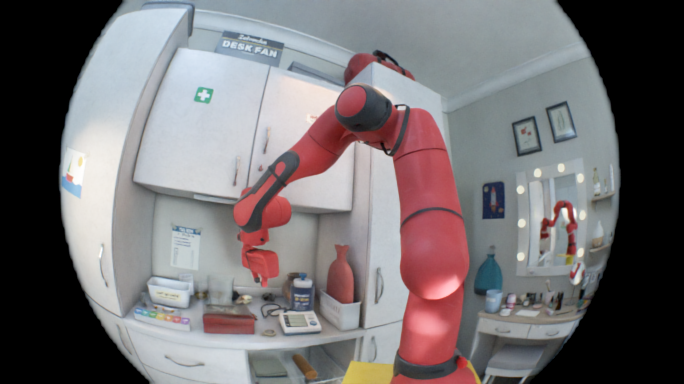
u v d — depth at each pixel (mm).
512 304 1018
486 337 1140
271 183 543
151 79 596
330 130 536
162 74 689
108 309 345
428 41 1387
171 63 723
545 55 1098
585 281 653
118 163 488
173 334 472
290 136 937
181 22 651
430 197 358
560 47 916
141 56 541
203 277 979
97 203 425
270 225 611
